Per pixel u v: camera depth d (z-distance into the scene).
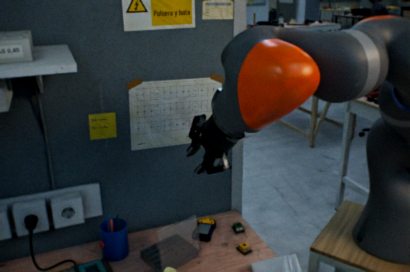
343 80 0.713
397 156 1.159
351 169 3.509
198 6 1.160
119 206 1.271
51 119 1.109
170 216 1.354
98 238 1.280
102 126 1.167
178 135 1.267
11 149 1.095
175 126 1.253
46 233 1.210
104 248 1.174
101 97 1.141
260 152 3.889
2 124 1.067
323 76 0.728
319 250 1.285
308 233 2.626
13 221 1.149
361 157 3.745
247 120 0.673
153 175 1.281
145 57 1.150
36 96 1.076
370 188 1.273
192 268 1.149
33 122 1.094
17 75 0.767
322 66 0.720
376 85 0.751
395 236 1.215
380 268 1.199
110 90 1.144
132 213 1.297
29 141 1.106
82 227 1.247
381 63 0.730
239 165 1.388
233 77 0.646
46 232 1.209
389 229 1.221
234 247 1.237
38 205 1.118
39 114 1.093
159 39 1.149
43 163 1.140
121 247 1.174
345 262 1.241
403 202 1.192
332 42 0.708
